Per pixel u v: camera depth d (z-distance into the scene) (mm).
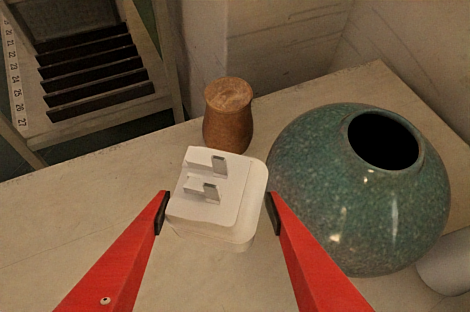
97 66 1039
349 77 566
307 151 313
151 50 1158
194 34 784
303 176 304
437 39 536
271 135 490
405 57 606
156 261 381
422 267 376
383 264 292
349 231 282
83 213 409
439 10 517
